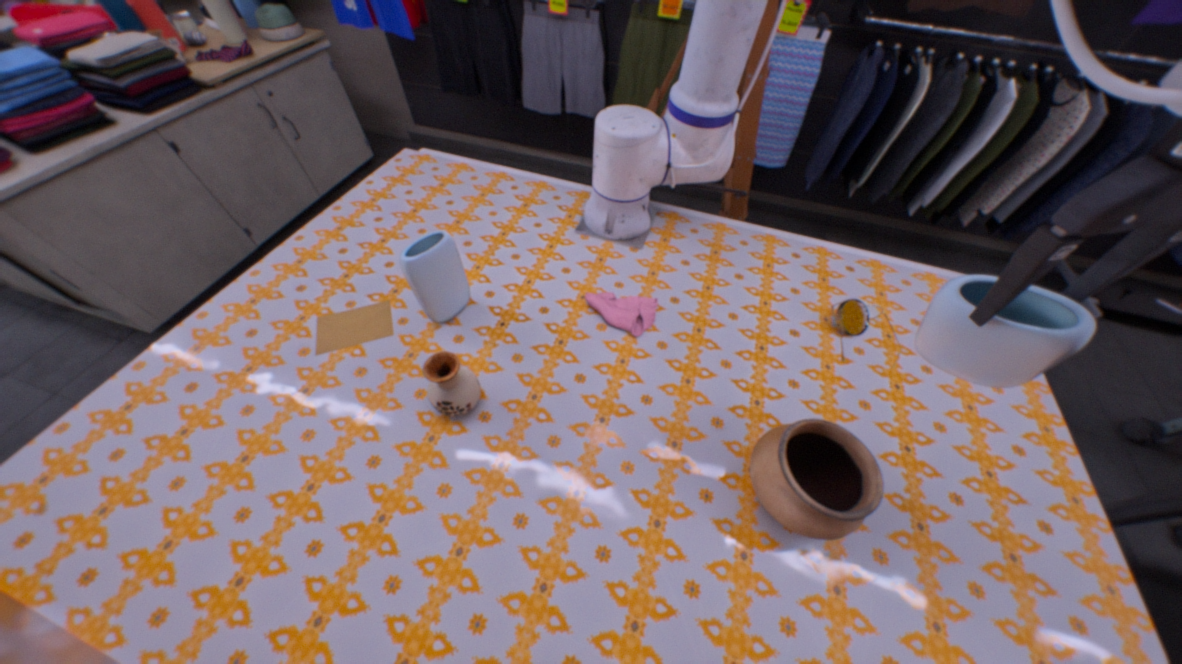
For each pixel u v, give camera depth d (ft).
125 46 4.579
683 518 2.089
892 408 2.548
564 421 2.403
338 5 6.417
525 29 6.056
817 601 1.881
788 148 6.260
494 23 6.109
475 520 2.043
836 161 6.078
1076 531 2.119
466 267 3.194
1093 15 4.813
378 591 1.837
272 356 2.603
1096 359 6.160
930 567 1.988
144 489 2.064
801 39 5.142
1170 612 4.077
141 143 4.880
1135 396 5.755
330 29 7.876
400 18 6.319
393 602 1.813
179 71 5.072
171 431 2.263
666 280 3.194
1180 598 4.160
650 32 5.578
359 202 3.674
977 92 4.676
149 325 5.445
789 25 5.004
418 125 9.071
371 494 2.100
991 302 1.150
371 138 9.475
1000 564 2.007
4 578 1.797
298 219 7.432
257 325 2.754
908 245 7.747
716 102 2.658
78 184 4.447
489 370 2.605
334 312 2.854
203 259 5.890
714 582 1.914
